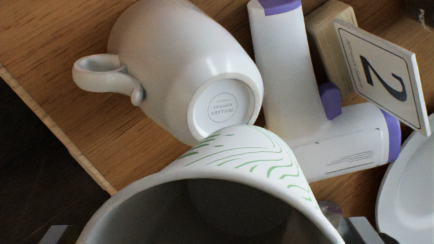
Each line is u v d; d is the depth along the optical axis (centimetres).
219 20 34.6
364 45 33.5
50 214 122.9
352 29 33.7
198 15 28.9
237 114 26.8
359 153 38.0
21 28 29.2
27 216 120.3
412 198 53.0
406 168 50.1
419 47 44.3
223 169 12.5
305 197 14.4
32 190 117.9
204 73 24.7
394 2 40.7
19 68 30.2
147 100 27.1
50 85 31.5
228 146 17.1
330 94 37.0
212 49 25.4
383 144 37.9
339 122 37.7
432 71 46.5
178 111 25.2
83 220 127.8
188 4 30.9
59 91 31.9
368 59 34.2
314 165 37.9
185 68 25.0
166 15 28.7
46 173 117.5
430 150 50.6
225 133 20.6
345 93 39.2
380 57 32.6
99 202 127.5
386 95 35.1
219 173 12.5
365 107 38.8
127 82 27.5
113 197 13.1
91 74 27.9
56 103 32.1
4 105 106.2
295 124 36.6
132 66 28.1
